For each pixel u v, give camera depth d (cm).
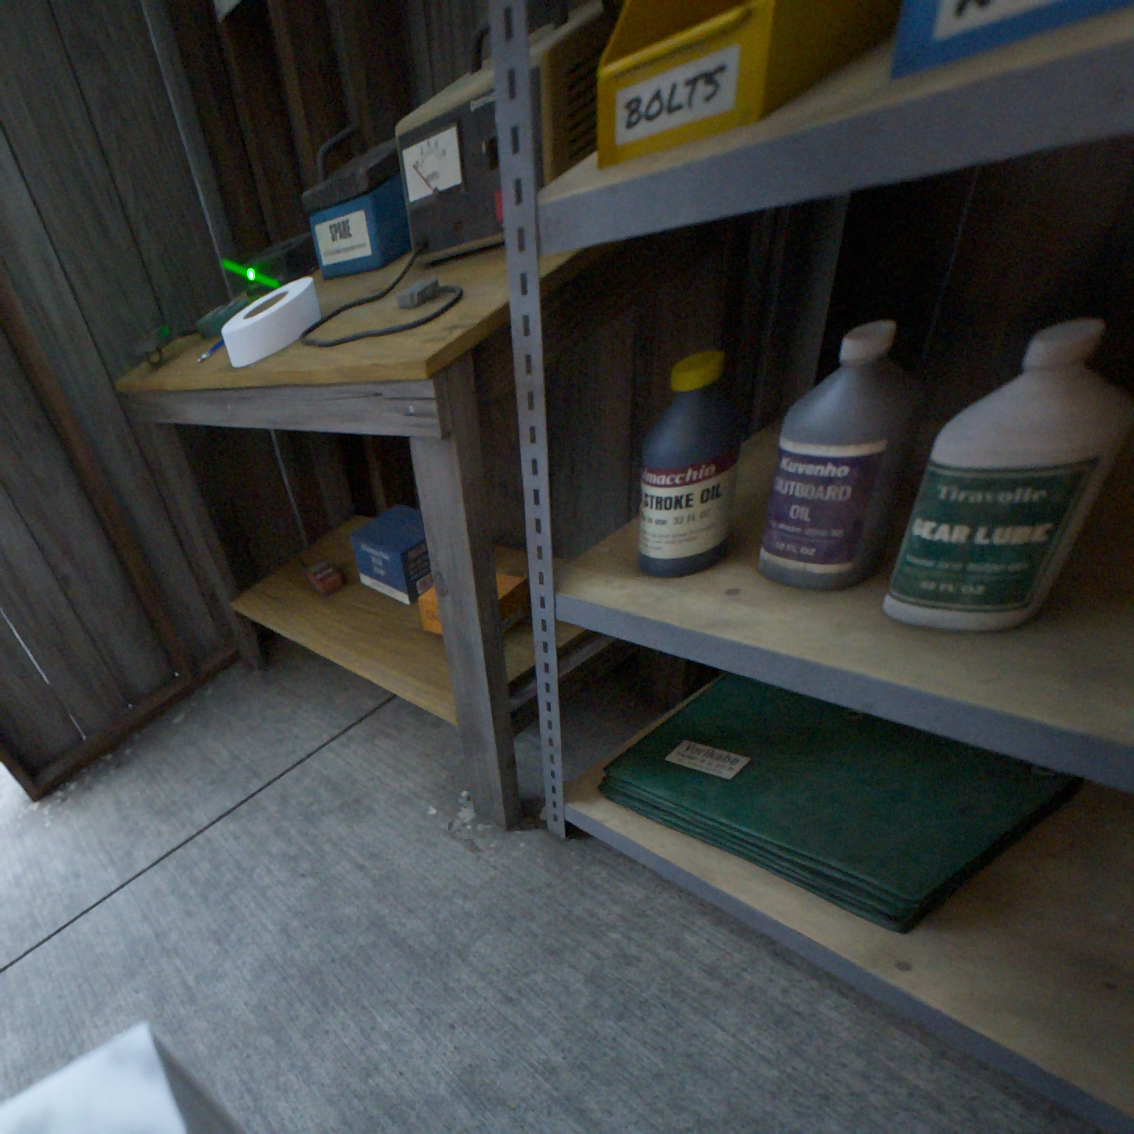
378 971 121.6
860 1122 80.1
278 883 146.0
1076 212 67.0
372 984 120.5
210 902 151.6
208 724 198.3
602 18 70.9
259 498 197.5
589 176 60.1
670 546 78.0
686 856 99.9
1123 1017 69.1
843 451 61.0
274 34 133.3
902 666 60.7
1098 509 61.8
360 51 111.2
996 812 81.4
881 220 78.5
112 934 159.5
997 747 56.2
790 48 47.4
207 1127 38.2
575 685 119.2
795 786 94.0
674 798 101.2
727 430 69.0
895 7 48.2
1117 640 54.0
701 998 95.8
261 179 147.3
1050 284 70.9
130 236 153.8
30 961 166.7
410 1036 111.3
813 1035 87.4
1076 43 35.4
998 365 77.4
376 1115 105.7
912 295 80.0
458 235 89.3
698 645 74.8
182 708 210.8
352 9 108.2
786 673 68.1
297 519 206.2
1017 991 74.0
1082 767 52.2
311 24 121.4
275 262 135.4
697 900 104.5
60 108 138.5
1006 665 56.7
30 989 160.2
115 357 165.4
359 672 142.2
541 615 92.8
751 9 46.5
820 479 63.7
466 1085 102.6
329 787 157.9
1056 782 80.8
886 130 42.0
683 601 77.5
